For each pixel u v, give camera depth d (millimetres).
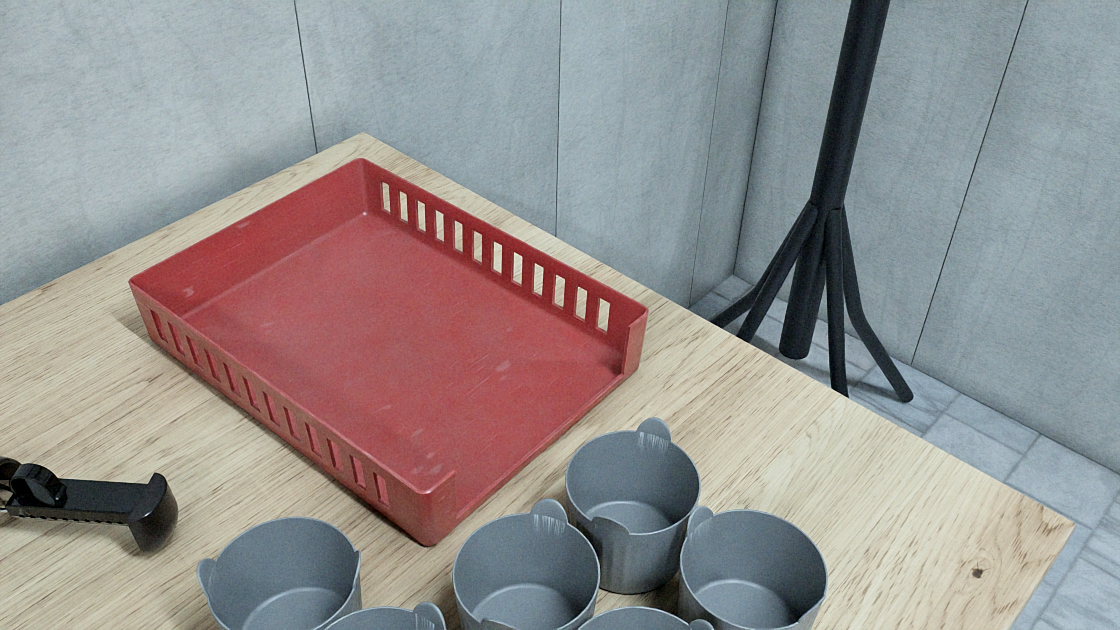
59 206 958
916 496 789
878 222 1868
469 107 1322
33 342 898
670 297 2001
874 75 1734
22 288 967
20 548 736
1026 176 1640
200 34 987
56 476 721
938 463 814
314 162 1120
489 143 1384
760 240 2076
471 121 1337
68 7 882
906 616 709
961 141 1686
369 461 724
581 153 1556
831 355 1557
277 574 699
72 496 720
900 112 1734
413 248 1003
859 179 1851
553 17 1366
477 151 1373
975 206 1724
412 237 1012
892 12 1660
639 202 1750
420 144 1284
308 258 987
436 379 868
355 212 1033
